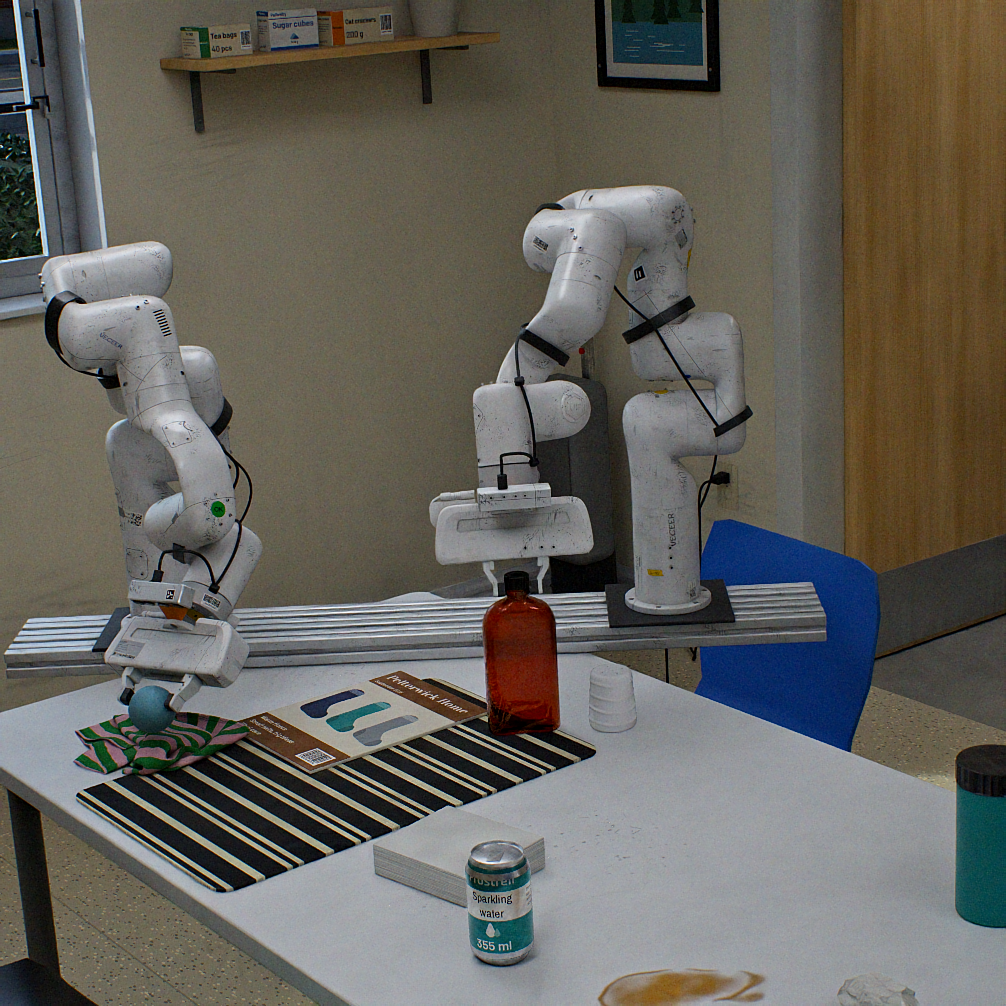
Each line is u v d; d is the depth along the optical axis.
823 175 4.490
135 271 2.673
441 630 2.911
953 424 4.844
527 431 2.563
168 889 2.290
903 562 4.837
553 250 2.717
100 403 4.451
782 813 2.364
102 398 4.452
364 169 4.760
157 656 2.557
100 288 2.663
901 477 4.773
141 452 2.859
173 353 2.607
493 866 2.024
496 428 2.551
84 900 3.869
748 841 2.298
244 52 4.352
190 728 2.660
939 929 2.082
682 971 2.027
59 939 3.725
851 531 4.737
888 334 4.651
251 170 4.574
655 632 2.897
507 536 2.564
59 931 3.755
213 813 2.437
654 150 4.810
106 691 2.861
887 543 4.790
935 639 4.971
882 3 4.433
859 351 4.606
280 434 4.756
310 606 3.044
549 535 2.567
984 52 4.652
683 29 4.635
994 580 5.048
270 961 2.124
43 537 4.428
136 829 2.405
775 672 3.218
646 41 4.740
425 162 4.863
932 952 2.038
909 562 4.849
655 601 2.919
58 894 3.900
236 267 4.597
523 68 4.991
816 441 4.642
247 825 2.399
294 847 2.335
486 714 2.688
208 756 2.596
